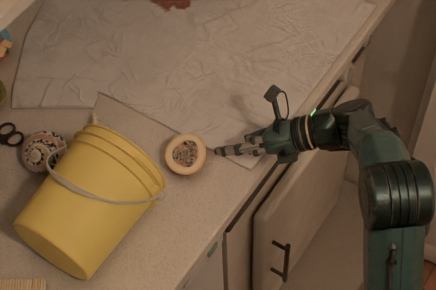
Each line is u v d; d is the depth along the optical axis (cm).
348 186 241.6
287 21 160.0
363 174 104.2
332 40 156.4
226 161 140.4
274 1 163.6
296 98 147.8
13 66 155.9
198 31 159.2
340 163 195.7
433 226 210.3
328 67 152.0
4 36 153.4
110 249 122.6
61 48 157.7
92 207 118.4
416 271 106.8
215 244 145.6
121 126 146.0
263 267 175.3
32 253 130.6
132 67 154.0
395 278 106.2
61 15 163.4
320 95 149.4
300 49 155.3
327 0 163.3
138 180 122.4
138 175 122.3
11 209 135.9
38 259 129.9
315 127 124.6
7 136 144.6
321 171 181.4
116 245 124.9
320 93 149.3
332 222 234.3
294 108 146.3
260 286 182.9
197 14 162.1
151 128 145.4
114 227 120.8
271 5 163.0
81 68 154.3
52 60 155.9
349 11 161.1
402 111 204.5
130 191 121.7
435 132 181.8
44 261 129.7
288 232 180.4
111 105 149.0
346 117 122.1
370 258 107.0
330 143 125.0
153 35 159.0
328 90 152.8
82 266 118.0
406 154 107.5
